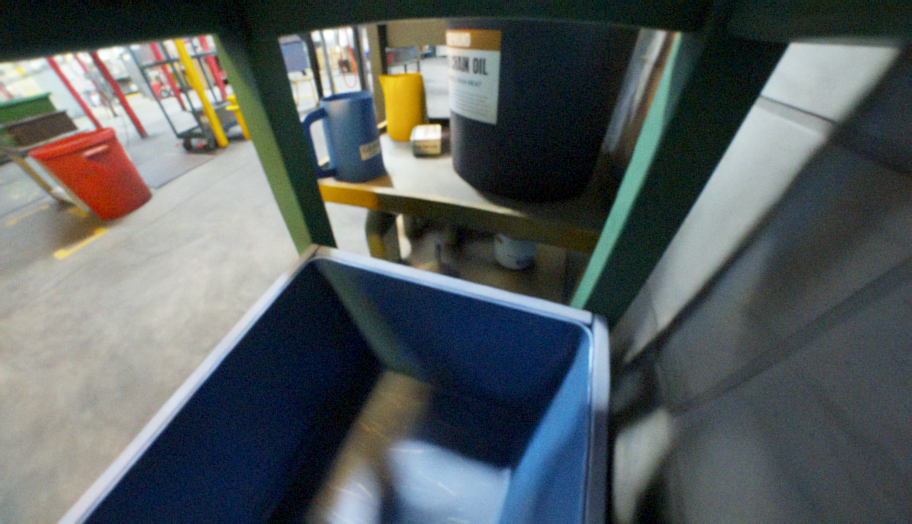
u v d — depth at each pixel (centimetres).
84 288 89.5
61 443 50.4
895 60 8.1
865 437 7.5
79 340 71.8
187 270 94.9
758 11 8.0
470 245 82.6
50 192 146.3
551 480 20.8
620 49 29.1
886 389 7.2
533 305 26.9
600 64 29.6
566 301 77.3
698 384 17.3
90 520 14.2
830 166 10.5
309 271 32.9
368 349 43.4
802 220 11.8
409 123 63.0
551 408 28.2
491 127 38.6
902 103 7.9
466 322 30.7
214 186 148.6
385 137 69.4
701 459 14.9
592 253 37.0
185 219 123.0
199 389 21.2
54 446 49.8
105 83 219.4
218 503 23.6
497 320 28.8
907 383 6.7
